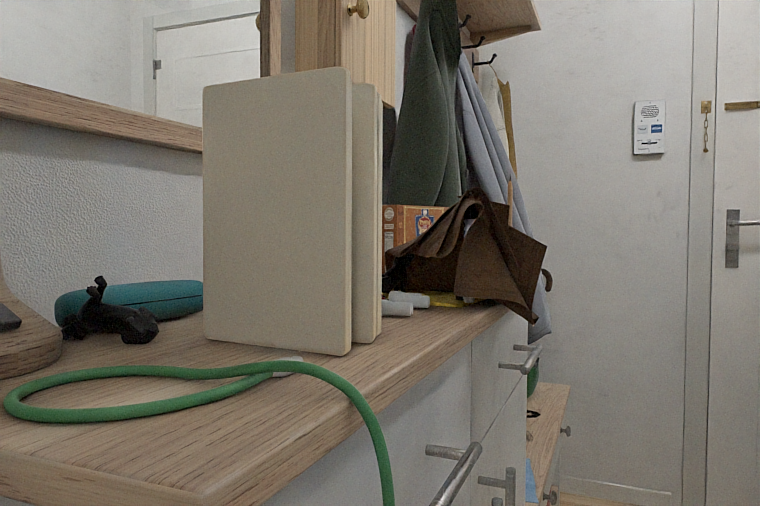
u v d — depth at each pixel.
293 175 0.431
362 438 0.359
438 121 1.232
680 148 2.051
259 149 0.445
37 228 0.538
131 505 0.213
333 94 0.412
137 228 0.651
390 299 0.697
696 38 2.011
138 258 0.653
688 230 2.042
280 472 0.247
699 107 2.014
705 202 2.016
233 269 0.461
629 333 2.133
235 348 0.443
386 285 0.717
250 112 0.449
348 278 0.417
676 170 2.058
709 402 2.042
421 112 1.244
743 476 2.010
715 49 2.001
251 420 0.277
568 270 2.209
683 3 2.034
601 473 2.185
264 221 0.445
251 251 0.452
